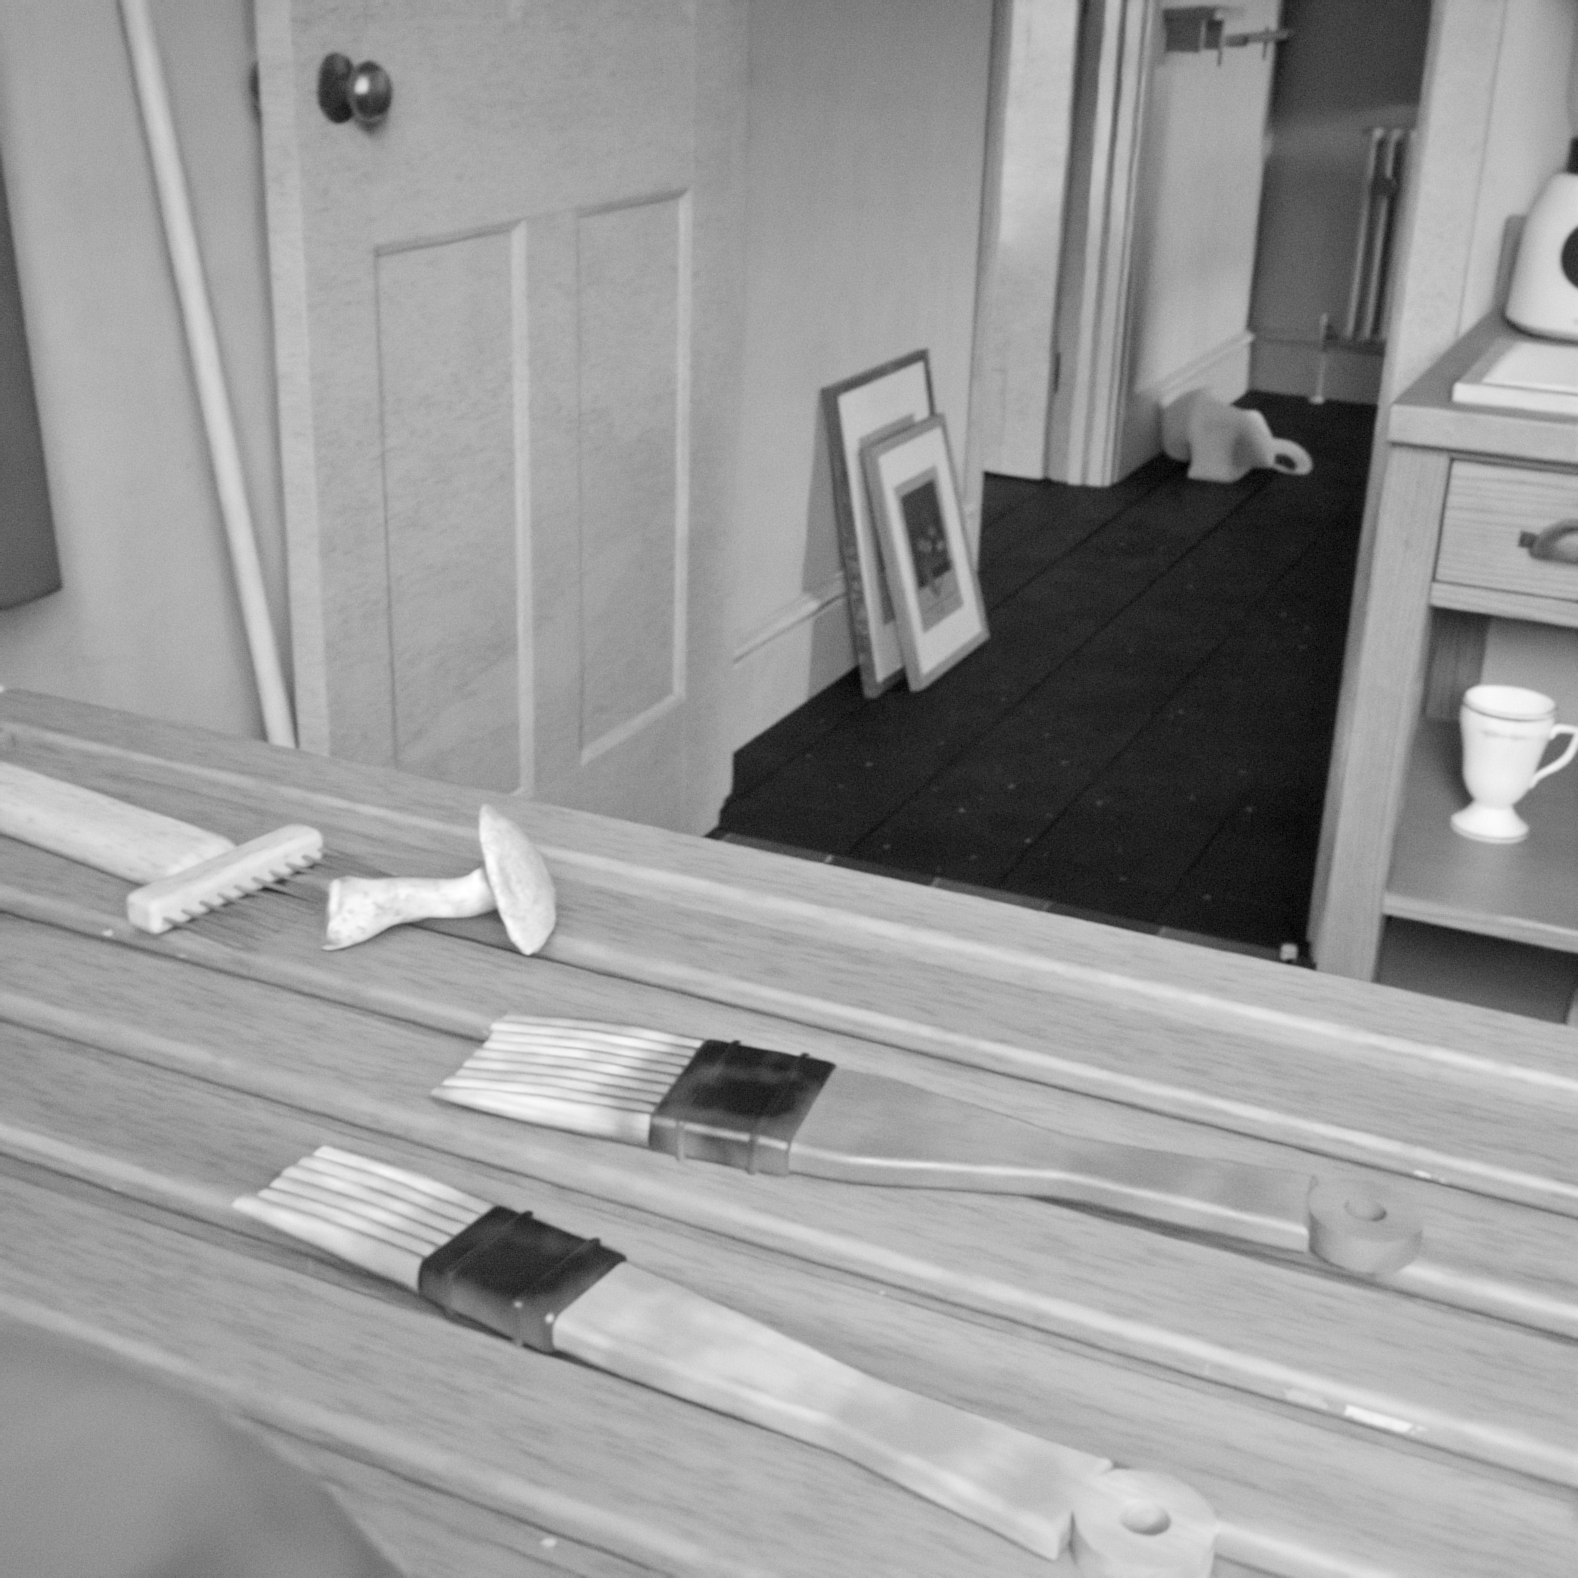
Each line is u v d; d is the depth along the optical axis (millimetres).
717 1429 364
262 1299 394
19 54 1687
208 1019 493
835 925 549
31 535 1573
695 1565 336
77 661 1875
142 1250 407
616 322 2386
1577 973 2280
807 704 3360
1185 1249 418
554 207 2205
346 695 2027
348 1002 515
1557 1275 414
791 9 2919
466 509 2175
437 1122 455
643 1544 340
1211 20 4670
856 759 3142
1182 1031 503
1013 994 518
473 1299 386
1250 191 5551
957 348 3763
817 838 2861
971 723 3302
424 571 2126
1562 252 1967
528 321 2201
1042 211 4587
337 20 1830
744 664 3133
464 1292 387
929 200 3512
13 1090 461
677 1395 369
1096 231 4580
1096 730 3290
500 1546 336
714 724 2802
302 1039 486
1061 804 3002
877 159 3284
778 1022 501
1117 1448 362
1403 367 2282
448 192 2028
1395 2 5421
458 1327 388
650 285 2442
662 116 2377
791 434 3180
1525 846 1988
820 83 3047
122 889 558
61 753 650
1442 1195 440
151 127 1741
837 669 3473
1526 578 1738
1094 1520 335
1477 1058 487
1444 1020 503
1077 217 4600
